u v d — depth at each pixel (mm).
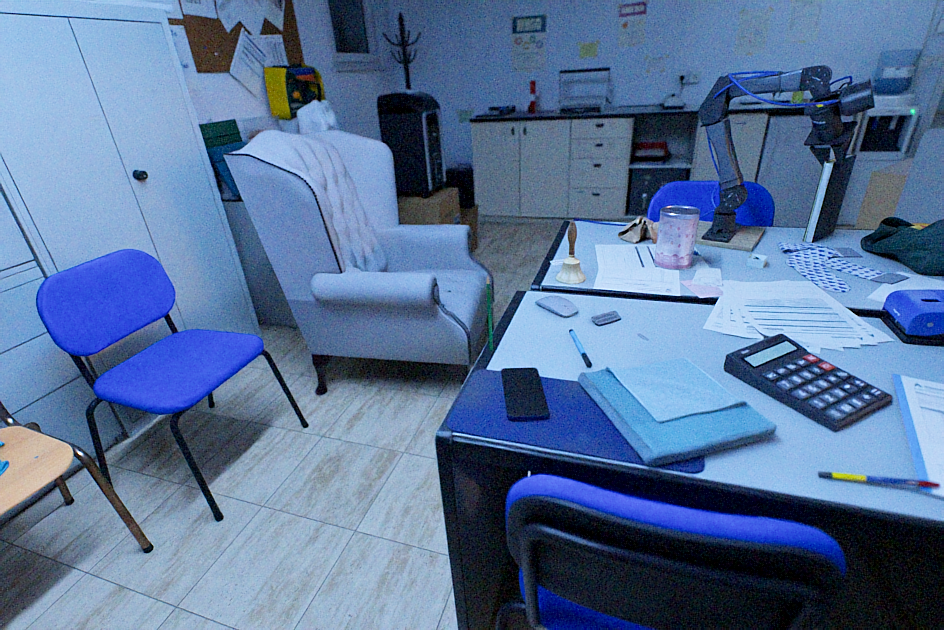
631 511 569
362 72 4092
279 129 3219
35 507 1675
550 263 1420
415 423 1951
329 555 1434
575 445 734
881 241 1286
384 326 1931
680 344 976
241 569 1410
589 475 711
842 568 546
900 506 603
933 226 1152
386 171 2258
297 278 1908
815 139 1310
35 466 1243
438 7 4236
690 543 541
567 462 713
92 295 1551
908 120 3333
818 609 537
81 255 1739
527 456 733
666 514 559
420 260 2375
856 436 716
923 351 898
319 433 1934
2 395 1551
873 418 748
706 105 1376
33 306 1611
